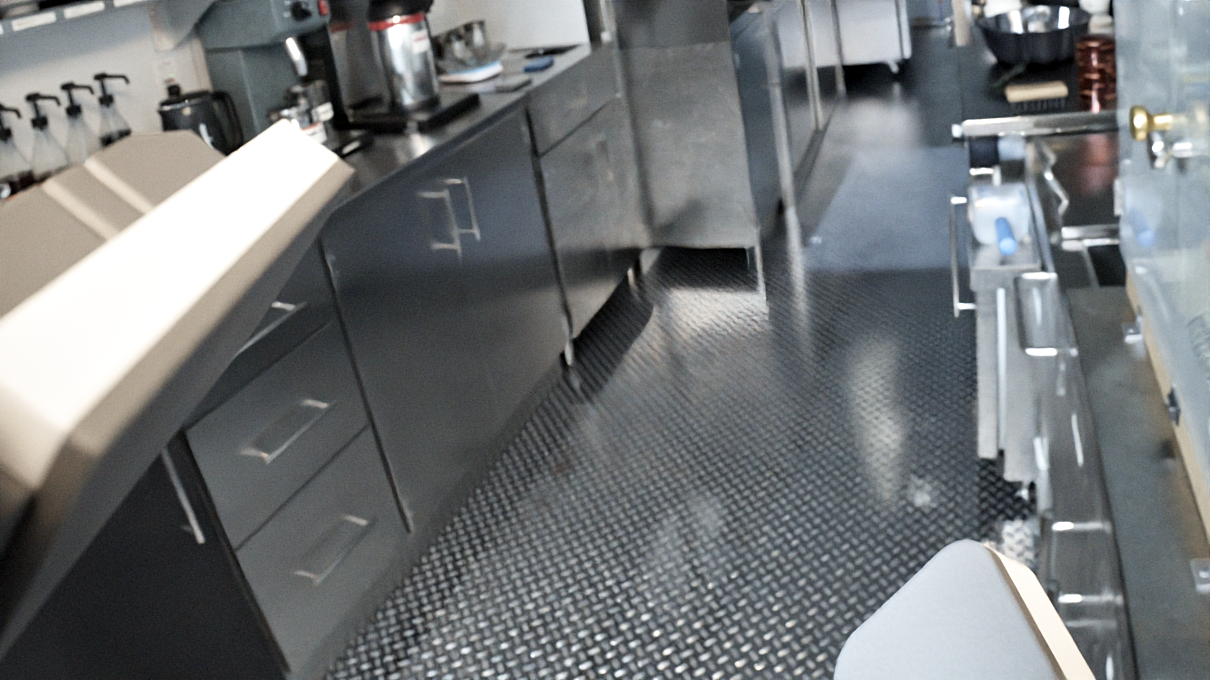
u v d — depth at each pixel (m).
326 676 1.332
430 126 2.009
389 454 1.571
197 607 1.081
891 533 1.545
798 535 1.594
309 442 1.377
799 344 2.354
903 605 0.068
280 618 1.222
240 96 1.857
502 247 2.083
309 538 1.327
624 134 2.858
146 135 0.051
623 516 1.742
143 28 1.792
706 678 1.265
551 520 1.757
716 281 2.846
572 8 2.881
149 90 1.790
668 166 2.935
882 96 4.695
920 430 1.858
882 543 1.522
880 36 4.935
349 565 1.404
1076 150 1.276
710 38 2.790
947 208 3.081
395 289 1.673
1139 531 0.477
